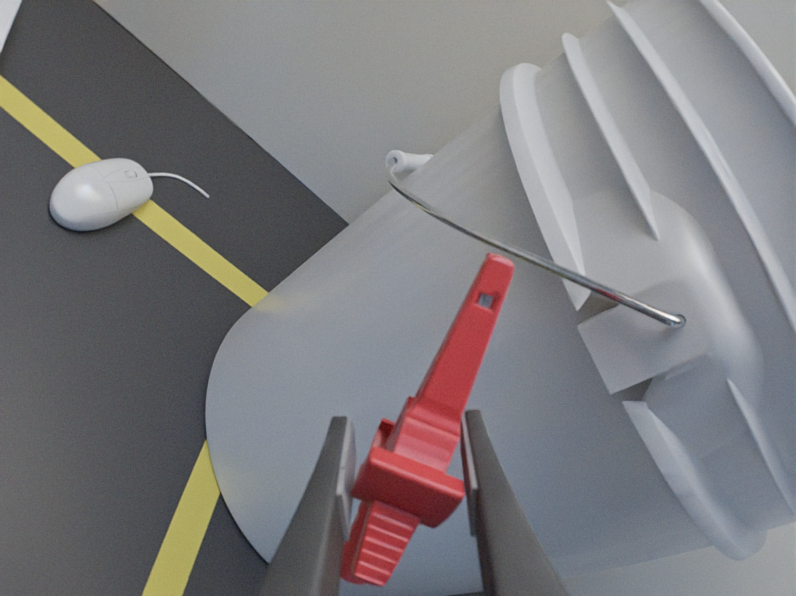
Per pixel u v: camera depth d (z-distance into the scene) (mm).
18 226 330
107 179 366
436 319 244
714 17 171
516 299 219
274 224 518
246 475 334
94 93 423
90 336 339
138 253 394
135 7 466
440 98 496
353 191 577
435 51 466
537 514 236
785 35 395
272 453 316
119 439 323
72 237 358
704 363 168
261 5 456
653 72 184
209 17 468
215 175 489
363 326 275
